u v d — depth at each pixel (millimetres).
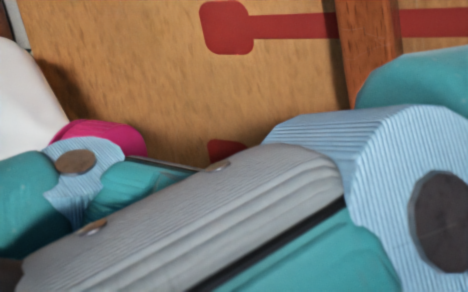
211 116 273
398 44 193
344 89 225
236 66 253
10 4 360
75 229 62
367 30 187
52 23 319
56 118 207
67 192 61
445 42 196
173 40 270
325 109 234
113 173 64
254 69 248
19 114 201
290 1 225
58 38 321
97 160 67
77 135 187
